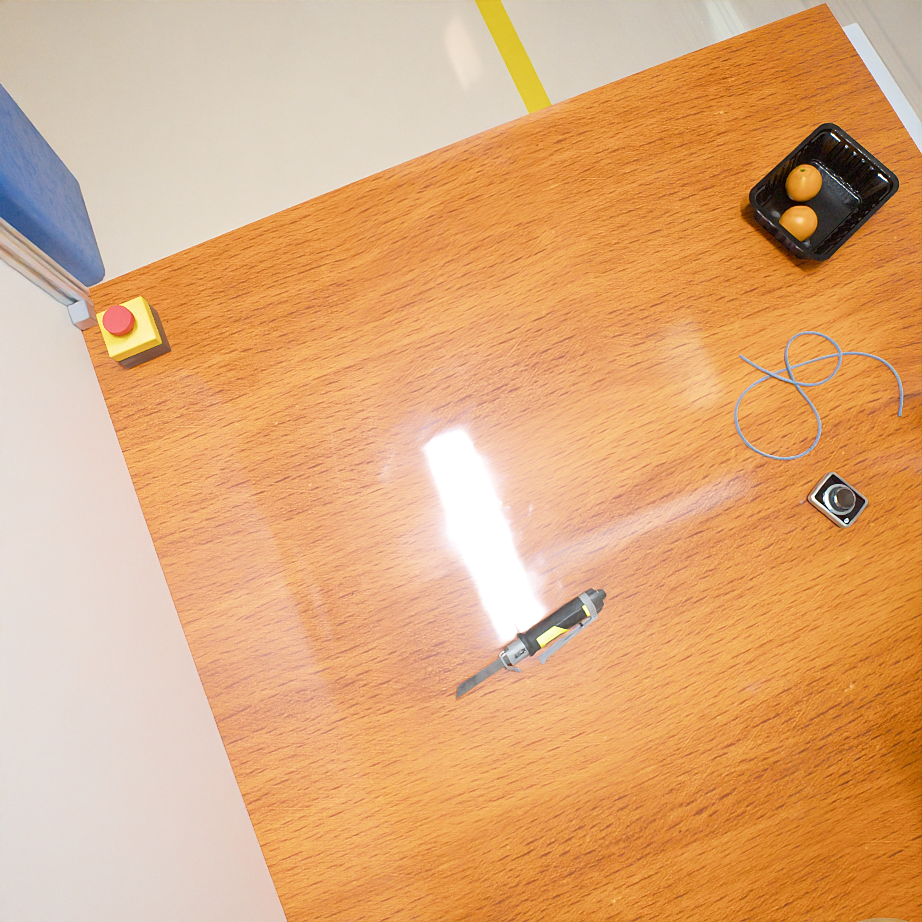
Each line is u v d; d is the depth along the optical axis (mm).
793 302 984
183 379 978
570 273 997
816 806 862
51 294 935
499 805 869
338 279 1002
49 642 618
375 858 859
